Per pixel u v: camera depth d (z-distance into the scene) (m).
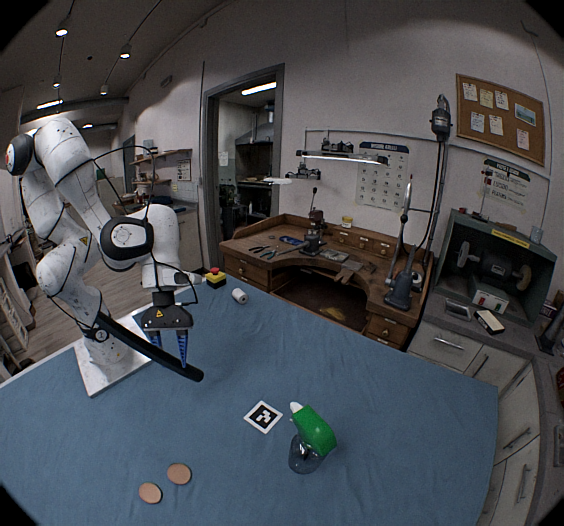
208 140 1.946
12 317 0.945
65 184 0.270
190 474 0.298
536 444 0.174
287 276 1.241
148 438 0.353
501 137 0.618
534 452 0.158
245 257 1.137
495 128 0.619
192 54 1.598
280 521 0.226
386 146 1.059
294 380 0.571
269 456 0.369
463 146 0.782
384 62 0.819
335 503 0.261
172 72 1.901
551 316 0.556
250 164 4.660
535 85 0.294
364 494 0.272
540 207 0.594
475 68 0.516
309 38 0.965
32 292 1.714
